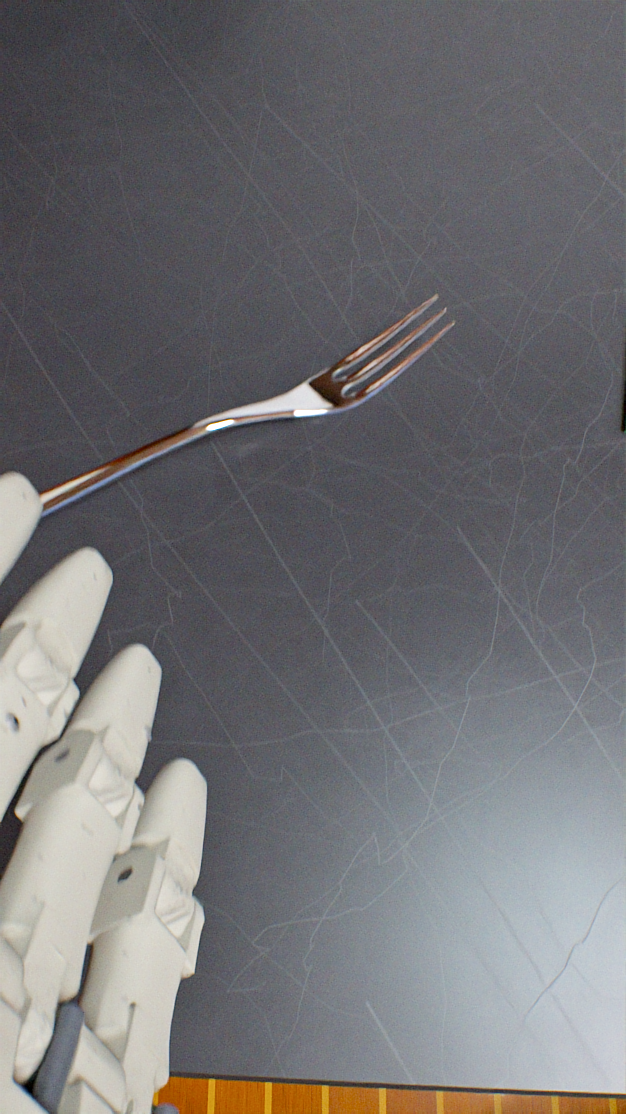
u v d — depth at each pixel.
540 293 0.318
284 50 0.371
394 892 0.241
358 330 0.314
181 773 0.157
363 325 0.315
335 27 0.376
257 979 0.234
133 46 0.375
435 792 0.251
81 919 0.109
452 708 0.260
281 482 0.291
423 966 0.234
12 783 0.111
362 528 0.284
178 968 0.124
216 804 0.252
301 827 0.249
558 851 0.244
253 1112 0.822
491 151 0.346
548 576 0.276
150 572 0.280
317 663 0.267
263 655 0.268
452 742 0.257
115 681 0.152
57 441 0.300
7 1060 0.081
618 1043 0.225
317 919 0.239
